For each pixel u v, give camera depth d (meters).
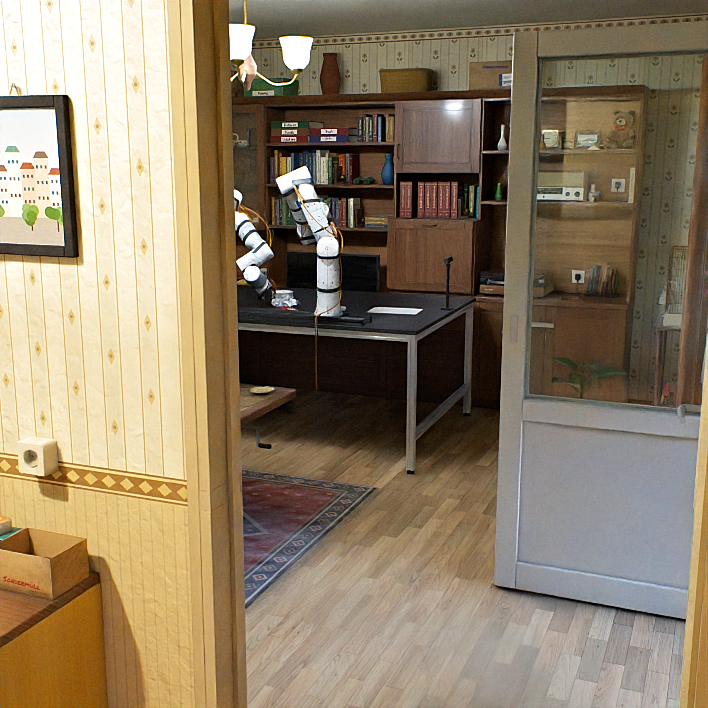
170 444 1.753
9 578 1.789
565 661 3.072
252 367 6.797
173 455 1.755
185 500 1.765
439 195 6.179
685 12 5.625
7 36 1.711
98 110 1.668
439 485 4.736
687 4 5.342
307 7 5.405
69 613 1.799
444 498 4.553
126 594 1.868
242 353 6.802
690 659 1.604
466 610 3.416
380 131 6.243
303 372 6.637
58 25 1.664
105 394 1.789
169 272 1.678
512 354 3.379
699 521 1.552
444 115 6.000
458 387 6.208
